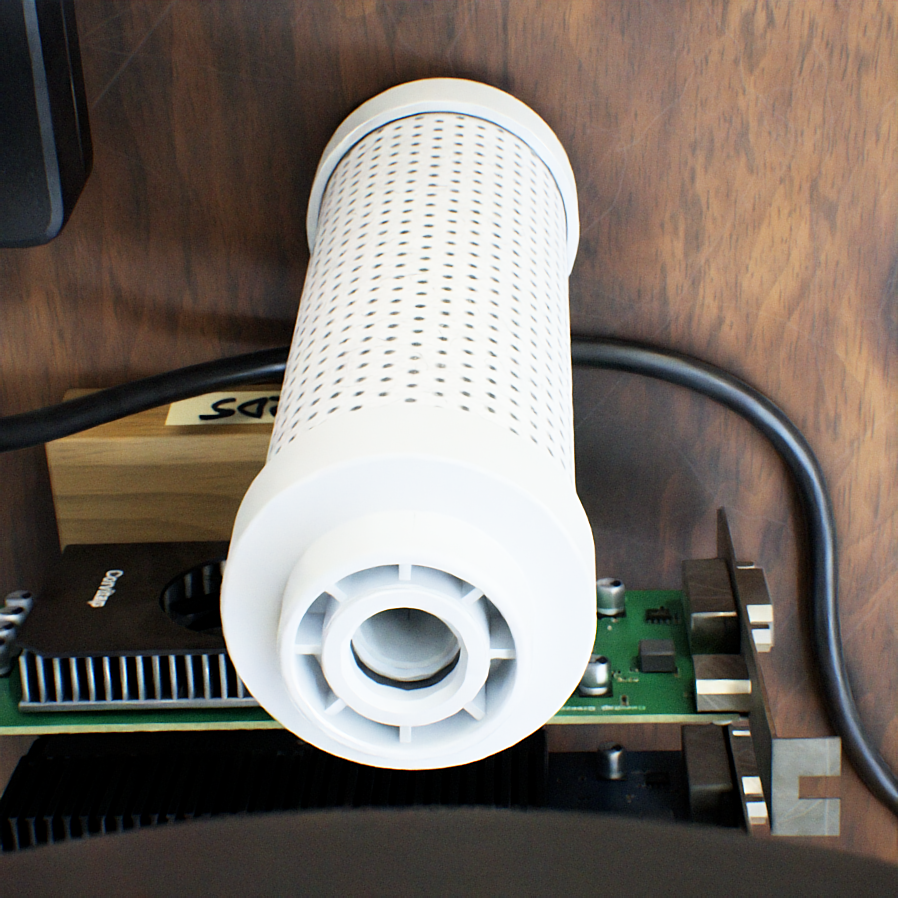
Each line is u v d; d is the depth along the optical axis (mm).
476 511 304
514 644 306
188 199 457
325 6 435
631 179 452
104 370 477
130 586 445
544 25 436
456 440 305
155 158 452
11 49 407
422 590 299
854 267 460
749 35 436
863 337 468
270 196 456
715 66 439
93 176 455
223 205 457
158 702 420
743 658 421
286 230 459
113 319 471
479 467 301
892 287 462
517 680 305
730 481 486
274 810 433
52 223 424
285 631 302
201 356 474
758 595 441
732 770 459
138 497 464
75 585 447
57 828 441
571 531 307
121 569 454
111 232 461
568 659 315
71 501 465
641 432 481
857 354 470
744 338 469
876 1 432
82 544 468
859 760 514
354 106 445
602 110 444
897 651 507
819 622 496
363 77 442
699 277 462
